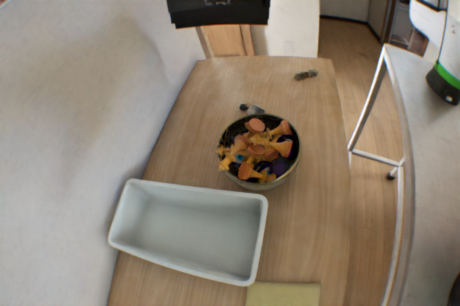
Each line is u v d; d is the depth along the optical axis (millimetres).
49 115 226
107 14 273
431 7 232
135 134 448
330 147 415
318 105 473
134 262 388
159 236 401
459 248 209
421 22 307
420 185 295
